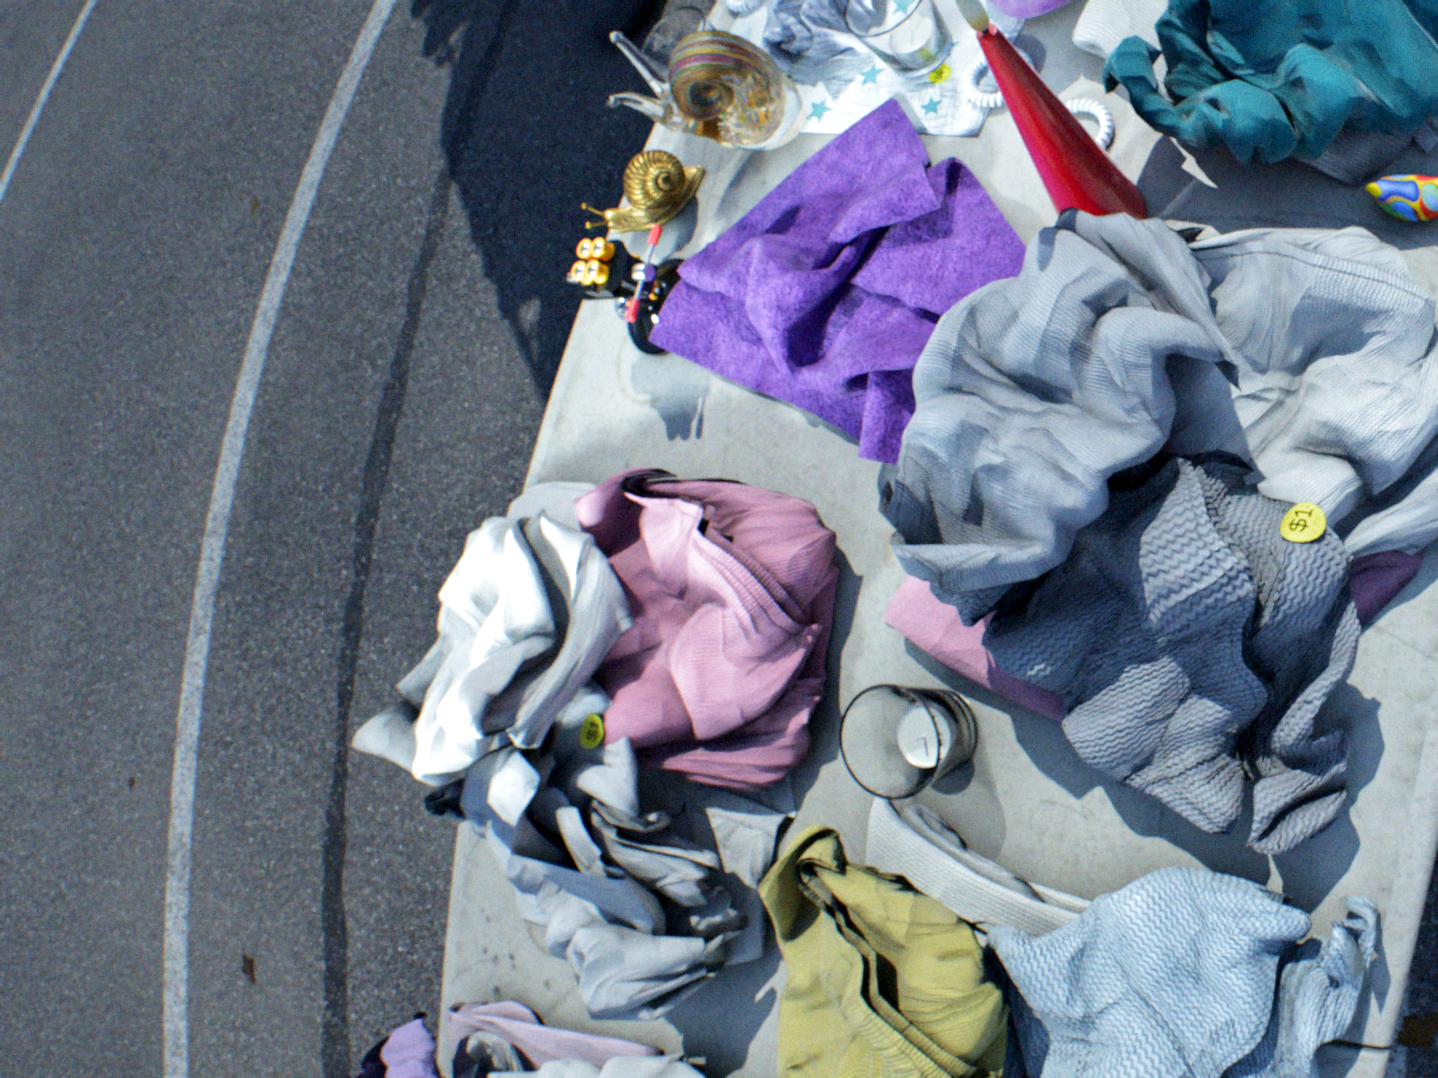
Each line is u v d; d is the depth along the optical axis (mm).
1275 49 539
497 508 1156
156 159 1411
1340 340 493
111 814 1007
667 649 455
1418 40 513
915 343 526
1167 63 554
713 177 588
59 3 1672
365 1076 324
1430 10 519
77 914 950
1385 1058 456
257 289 1284
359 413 1203
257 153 1378
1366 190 569
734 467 537
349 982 959
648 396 550
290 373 1230
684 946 403
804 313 516
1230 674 434
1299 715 437
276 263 1296
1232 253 476
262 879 994
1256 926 420
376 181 1326
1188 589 392
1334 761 464
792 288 505
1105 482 384
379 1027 944
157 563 1140
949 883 447
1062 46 601
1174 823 486
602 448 542
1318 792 464
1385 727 497
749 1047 449
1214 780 444
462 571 424
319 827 1023
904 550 376
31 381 1267
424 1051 349
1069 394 412
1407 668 504
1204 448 465
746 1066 446
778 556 465
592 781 388
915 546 381
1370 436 467
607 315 566
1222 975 414
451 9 1426
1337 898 475
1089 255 423
